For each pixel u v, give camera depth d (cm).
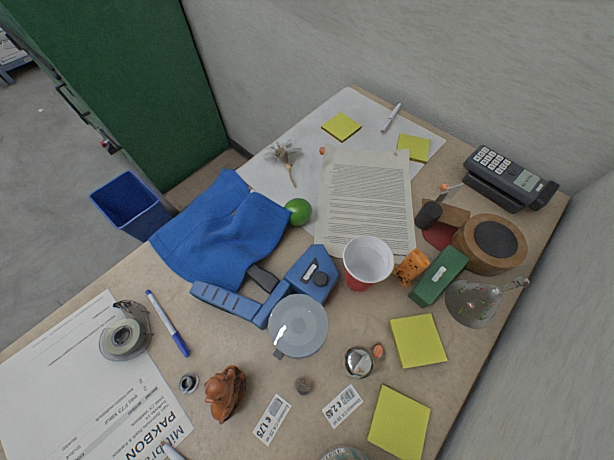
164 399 42.0
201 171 173.8
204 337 46.3
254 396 42.2
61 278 143.8
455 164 64.8
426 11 58.9
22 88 219.3
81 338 46.2
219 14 106.1
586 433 24.6
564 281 43.0
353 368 38.7
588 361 29.4
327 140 68.5
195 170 177.8
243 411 41.3
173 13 116.0
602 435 23.3
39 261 148.4
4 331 131.3
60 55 97.6
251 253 50.5
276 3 84.3
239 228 50.9
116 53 109.3
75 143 190.6
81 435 39.9
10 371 43.9
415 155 64.7
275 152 61.2
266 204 51.5
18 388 42.8
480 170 57.8
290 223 54.0
